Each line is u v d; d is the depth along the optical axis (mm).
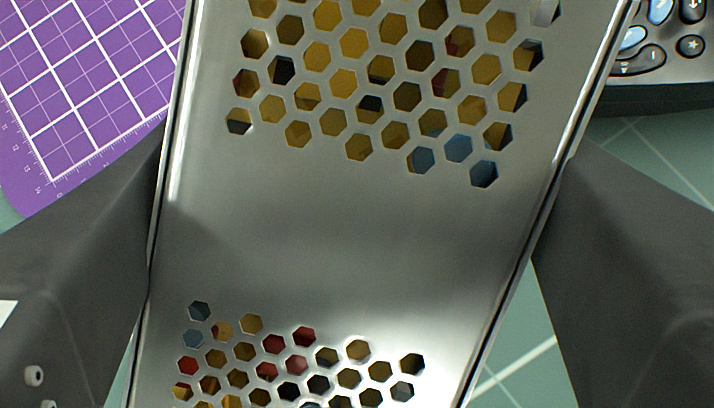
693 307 68
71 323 89
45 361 81
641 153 230
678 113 229
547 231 110
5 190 281
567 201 101
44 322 81
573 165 101
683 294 70
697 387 63
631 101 215
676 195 88
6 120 286
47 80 285
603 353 85
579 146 106
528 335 229
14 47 291
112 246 103
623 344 79
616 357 81
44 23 290
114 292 105
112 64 279
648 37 208
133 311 116
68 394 89
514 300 231
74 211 104
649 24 208
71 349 89
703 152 225
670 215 84
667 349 69
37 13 291
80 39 284
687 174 225
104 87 278
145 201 120
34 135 282
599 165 99
